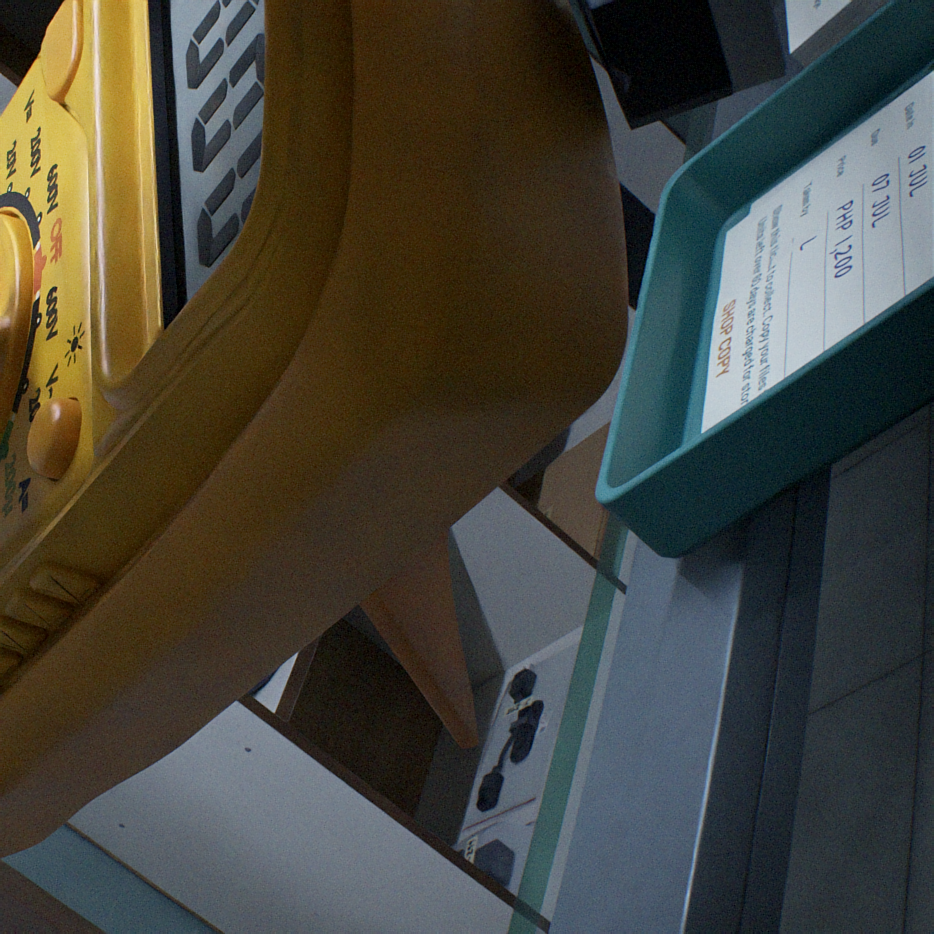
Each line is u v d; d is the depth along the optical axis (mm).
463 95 130
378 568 163
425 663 197
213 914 1939
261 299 129
